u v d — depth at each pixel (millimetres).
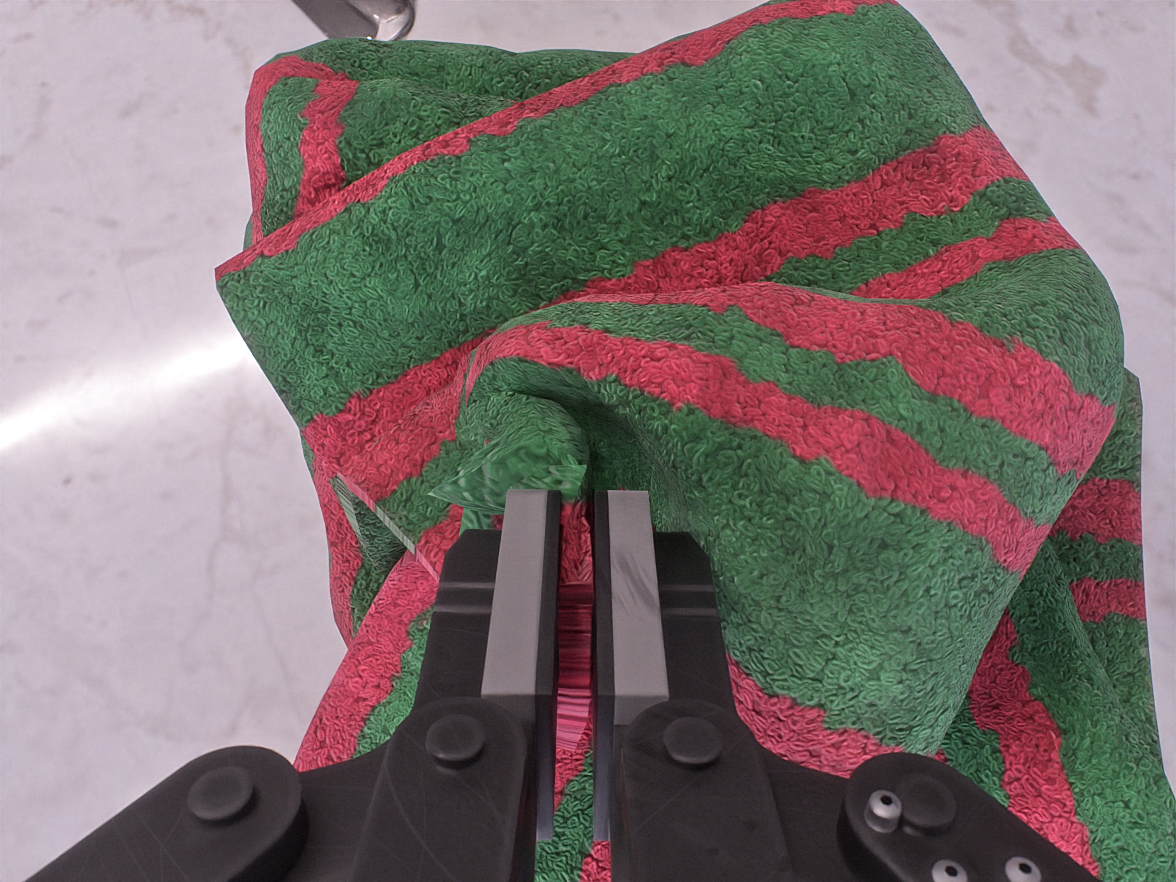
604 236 147
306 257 146
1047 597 156
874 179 141
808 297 120
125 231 194
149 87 202
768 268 145
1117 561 165
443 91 160
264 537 176
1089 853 140
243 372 185
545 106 146
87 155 198
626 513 110
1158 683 164
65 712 169
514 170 144
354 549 159
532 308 149
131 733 168
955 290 136
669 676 93
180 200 195
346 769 83
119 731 168
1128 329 181
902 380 113
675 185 145
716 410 111
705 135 144
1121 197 188
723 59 144
